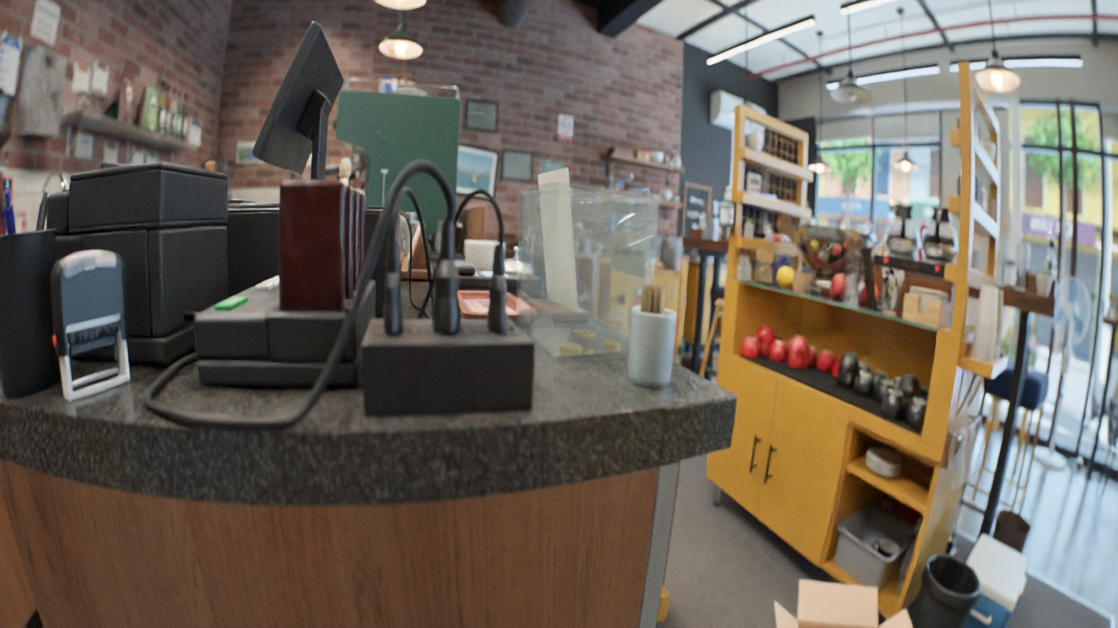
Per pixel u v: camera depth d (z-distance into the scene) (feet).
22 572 1.193
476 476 0.874
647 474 1.052
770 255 5.648
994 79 3.767
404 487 0.815
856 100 6.837
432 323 0.964
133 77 4.767
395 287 0.890
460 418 0.889
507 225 13.714
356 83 11.256
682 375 1.301
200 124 8.467
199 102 8.242
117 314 0.665
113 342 0.663
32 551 0.377
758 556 5.288
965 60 8.163
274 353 0.859
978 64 7.742
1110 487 3.802
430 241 6.248
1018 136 7.460
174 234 0.860
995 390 4.454
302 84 1.631
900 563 3.823
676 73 15.473
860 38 11.500
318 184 0.911
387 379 0.837
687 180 16.223
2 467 0.327
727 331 6.165
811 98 15.959
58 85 2.587
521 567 0.945
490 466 0.884
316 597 0.758
